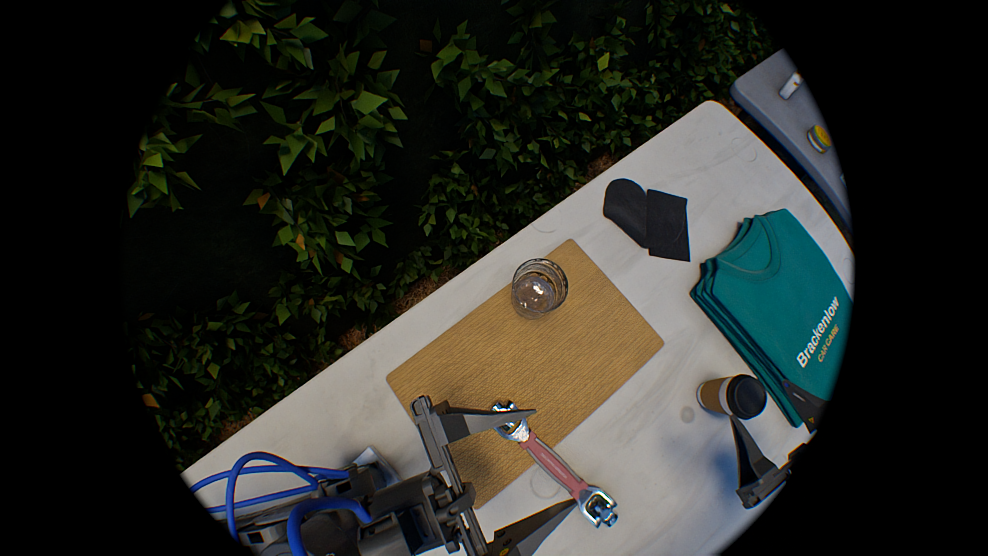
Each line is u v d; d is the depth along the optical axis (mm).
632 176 657
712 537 435
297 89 414
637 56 933
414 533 208
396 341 548
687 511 454
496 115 683
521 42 608
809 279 521
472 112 578
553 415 507
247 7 258
